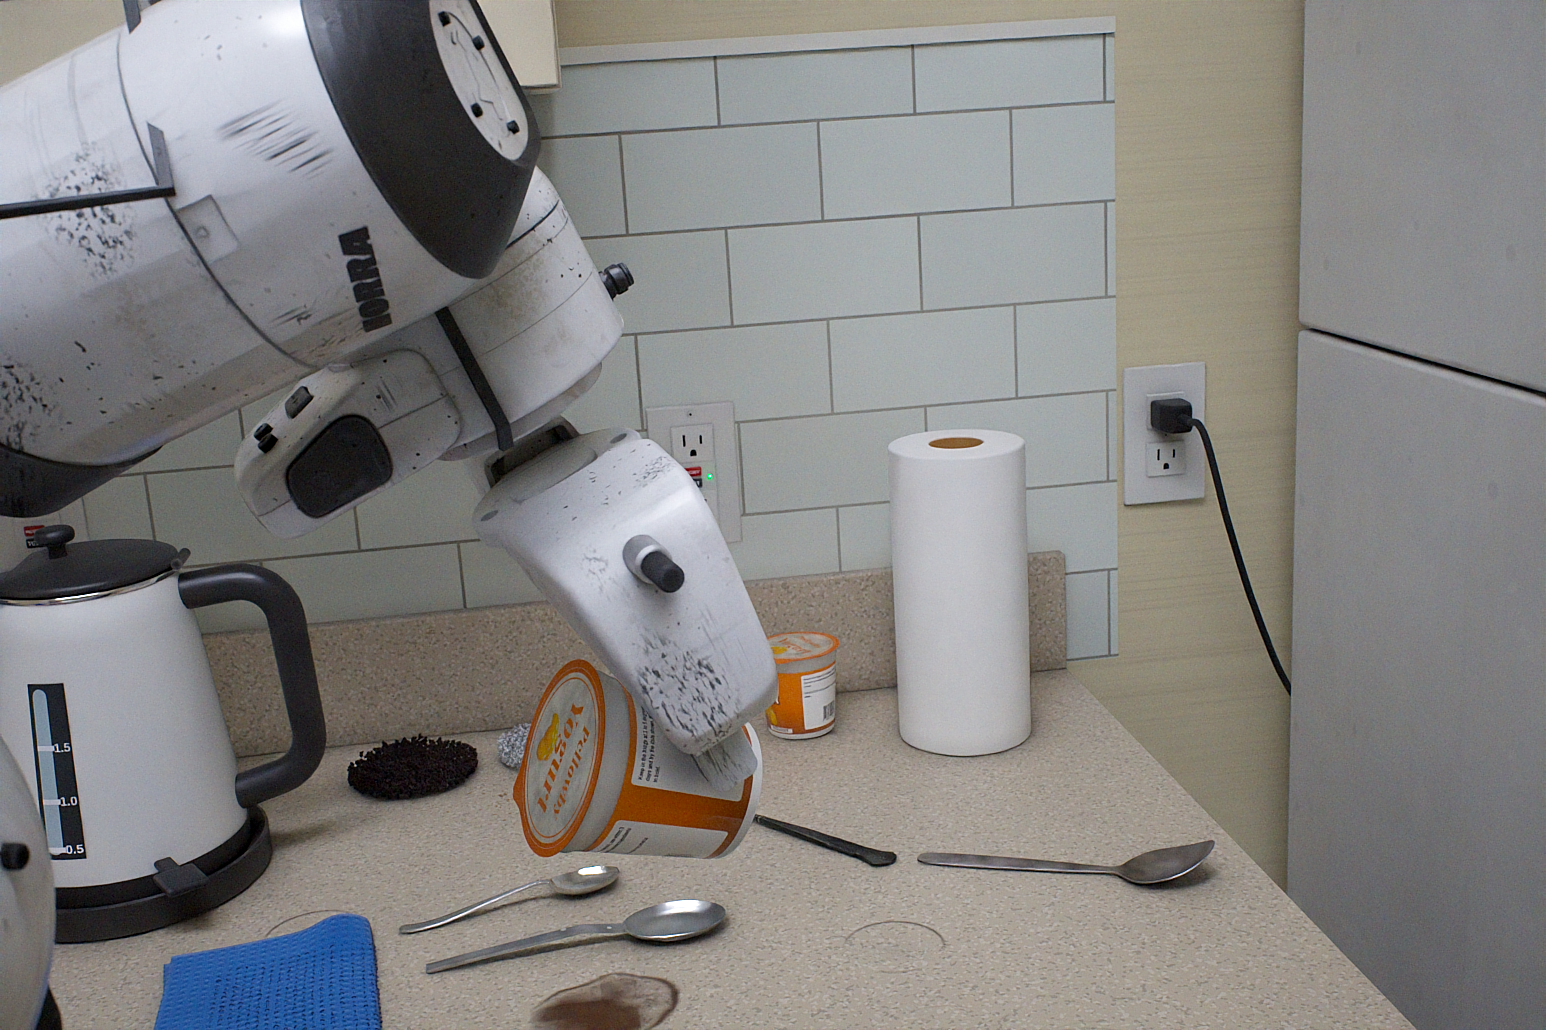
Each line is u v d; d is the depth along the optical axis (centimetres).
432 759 123.3
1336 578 125.5
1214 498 137.4
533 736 59.4
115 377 38.8
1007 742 121.3
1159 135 129.5
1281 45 129.2
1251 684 141.9
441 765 122.1
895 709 130.8
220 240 37.3
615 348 127.3
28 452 39.9
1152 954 92.2
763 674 47.7
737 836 57.7
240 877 106.1
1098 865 102.4
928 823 110.3
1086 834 107.3
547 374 49.1
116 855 101.3
